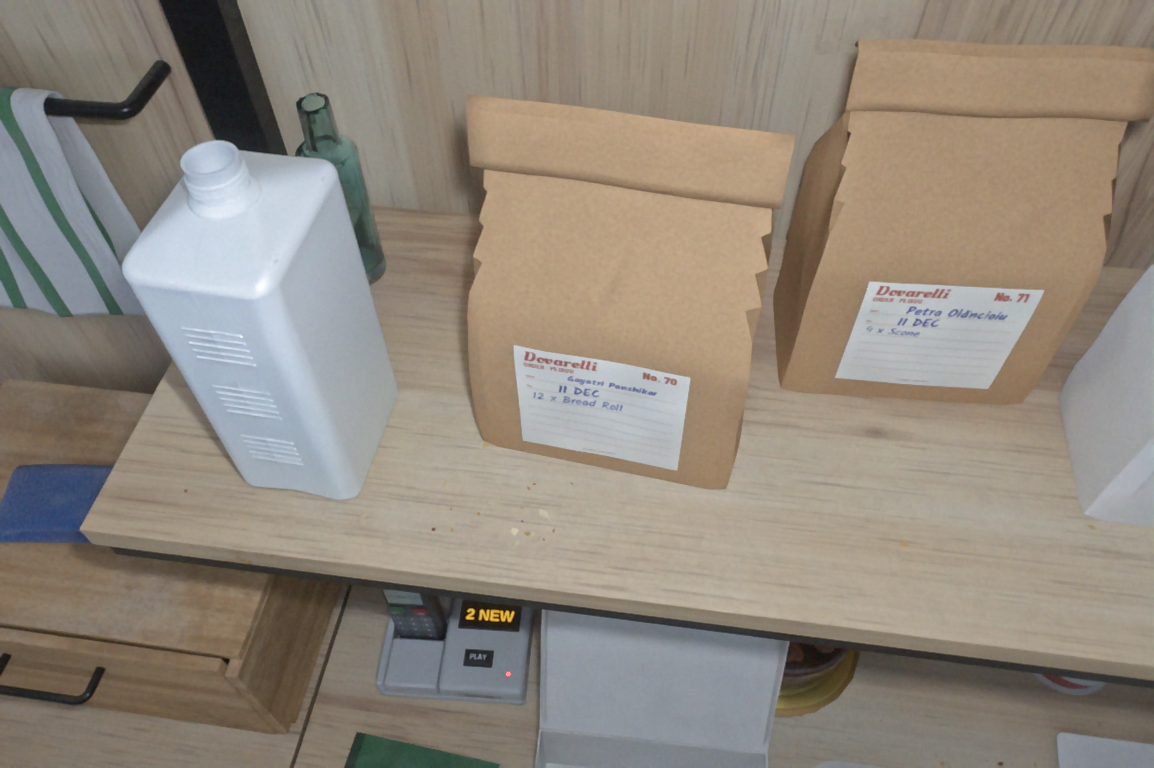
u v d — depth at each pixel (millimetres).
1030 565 476
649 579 475
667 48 563
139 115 669
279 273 376
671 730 762
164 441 537
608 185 402
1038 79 409
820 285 476
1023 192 442
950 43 407
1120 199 603
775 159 368
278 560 493
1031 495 503
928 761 857
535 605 506
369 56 600
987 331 485
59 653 759
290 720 870
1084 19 511
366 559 485
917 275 461
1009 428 532
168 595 775
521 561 483
